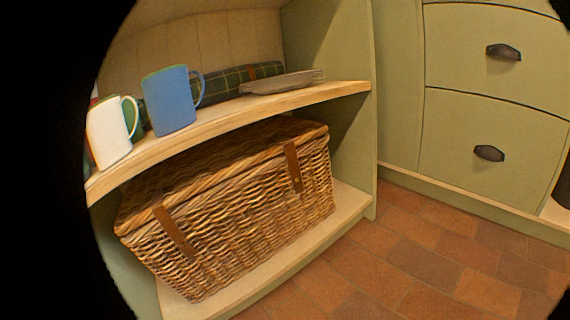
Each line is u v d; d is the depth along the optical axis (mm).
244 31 476
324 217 504
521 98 327
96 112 81
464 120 478
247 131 445
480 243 477
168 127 186
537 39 220
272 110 270
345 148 591
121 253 175
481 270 392
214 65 450
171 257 215
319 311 371
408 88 569
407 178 770
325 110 584
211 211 267
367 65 412
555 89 236
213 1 307
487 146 451
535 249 367
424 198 722
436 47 442
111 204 212
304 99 307
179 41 334
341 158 625
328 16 415
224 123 220
